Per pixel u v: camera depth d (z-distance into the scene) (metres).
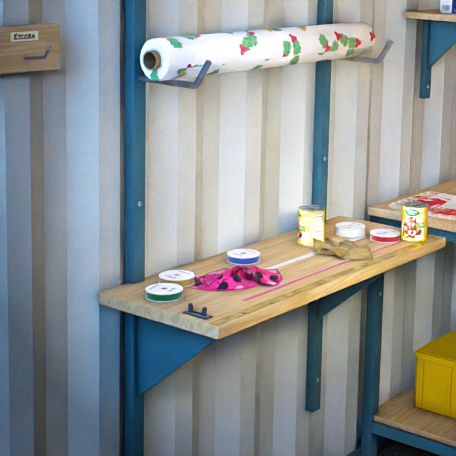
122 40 2.787
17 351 2.629
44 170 2.673
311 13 3.387
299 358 3.565
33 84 2.581
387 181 3.899
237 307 2.725
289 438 3.593
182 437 3.150
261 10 3.194
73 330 2.804
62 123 2.699
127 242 2.865
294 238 3.342
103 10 2.711
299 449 3.630
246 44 2.903
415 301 4.193
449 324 4.438
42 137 2.652
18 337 2.626
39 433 2.739
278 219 3.444
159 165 2.969
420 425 3.836
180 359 2.830
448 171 4.200
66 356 2.805
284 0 3.331
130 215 2.847
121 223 2.859
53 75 2.658
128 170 2.831
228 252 3.107
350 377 3.825
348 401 3.834
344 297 3.502
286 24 3.347
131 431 2.942
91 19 2.694
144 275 2.899
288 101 3.392
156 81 2.758
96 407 2.866
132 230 2.850
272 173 3.390
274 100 3.353
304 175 3.463
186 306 2.719
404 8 3.815
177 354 2.834
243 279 2.873
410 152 3.959
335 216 3.681
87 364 2.836
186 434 3.162
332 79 3.582
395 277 3.984
